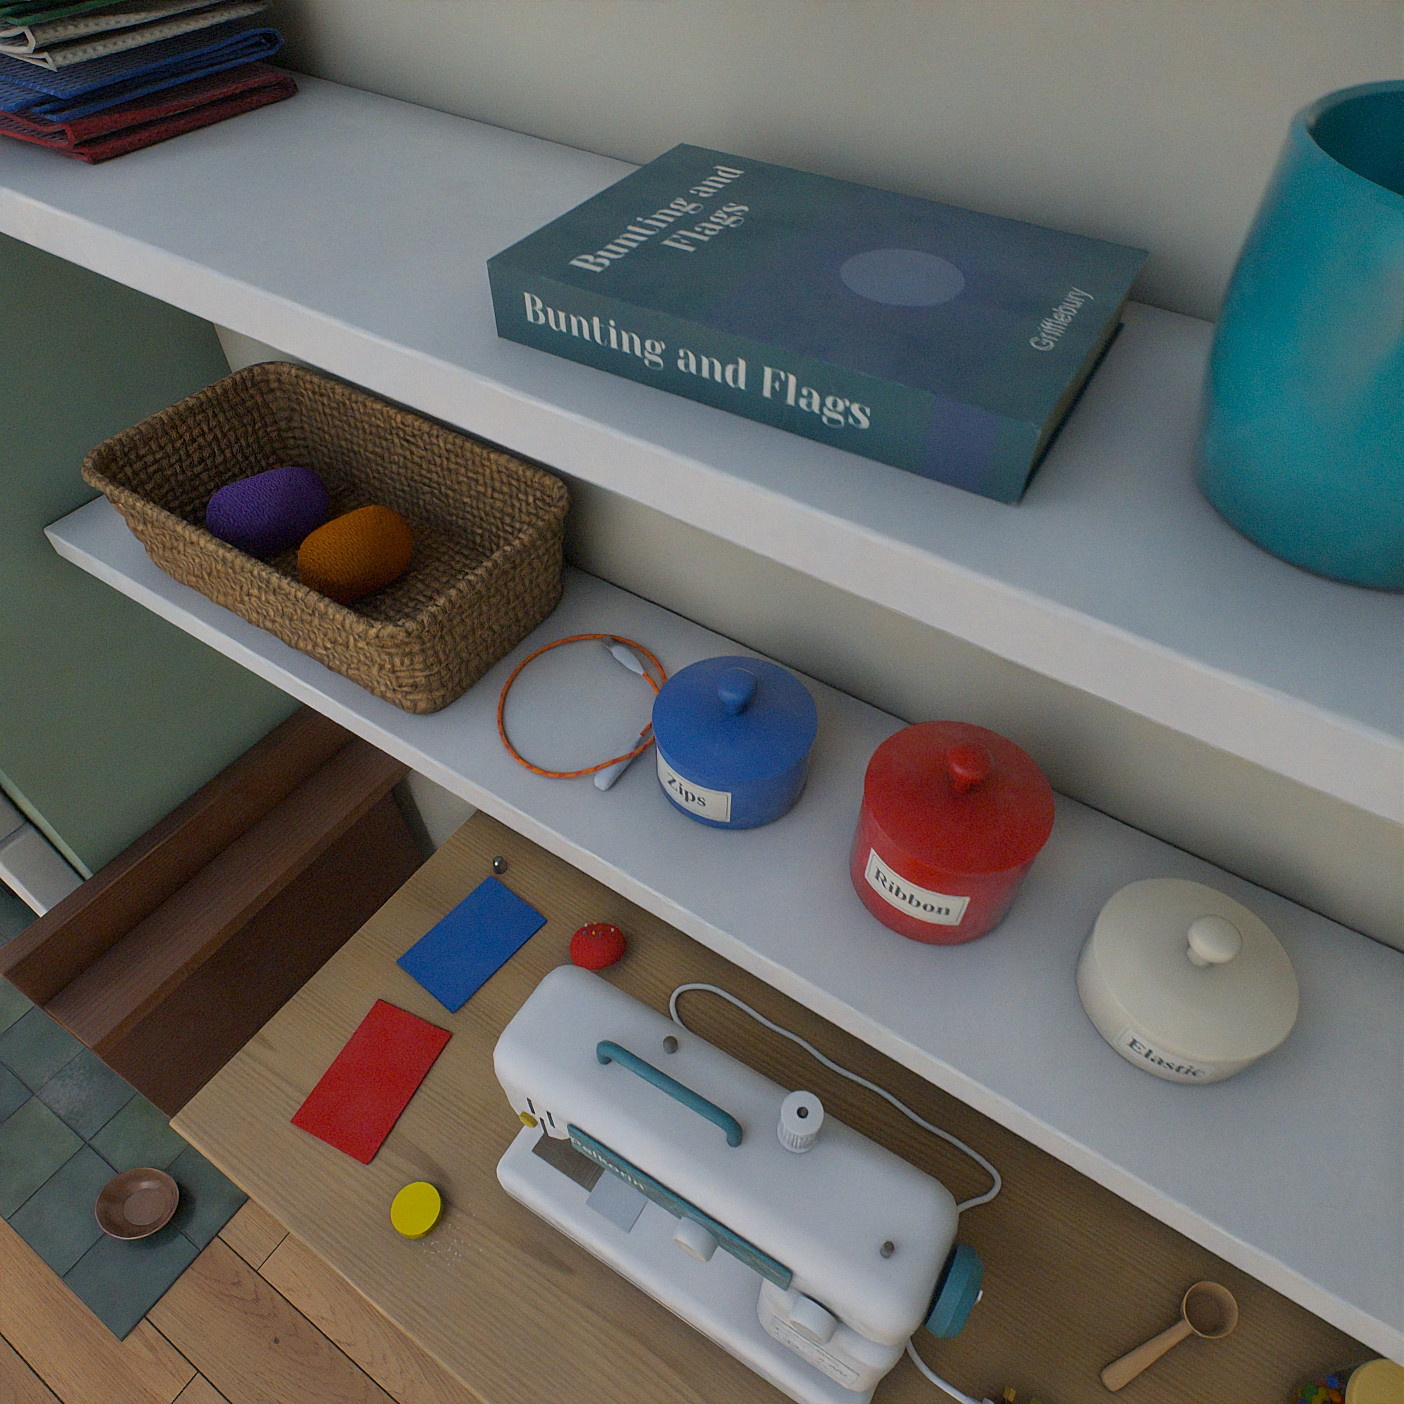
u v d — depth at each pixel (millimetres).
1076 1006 560
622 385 383
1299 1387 869
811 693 719
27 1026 1828
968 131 434
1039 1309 916
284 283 435
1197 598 305
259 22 626
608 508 742
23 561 834
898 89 439
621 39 497
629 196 426
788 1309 736
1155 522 330
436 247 462
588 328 379
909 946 584
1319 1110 523
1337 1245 480
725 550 699
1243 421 298
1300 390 274
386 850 1383
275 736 1161
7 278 735
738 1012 1105
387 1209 964
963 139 437
